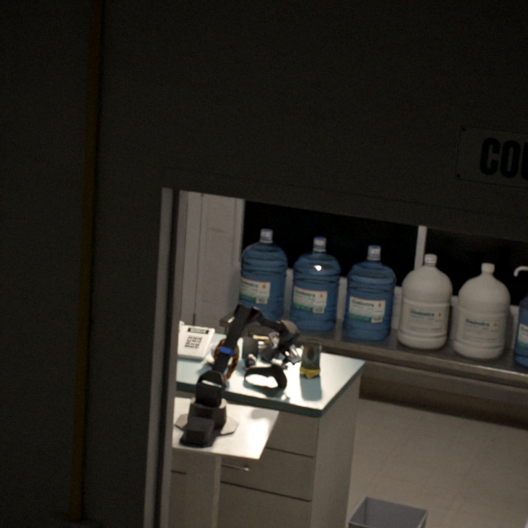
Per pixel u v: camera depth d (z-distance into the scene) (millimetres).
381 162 2296
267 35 2315
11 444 2690
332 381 4875
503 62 2188
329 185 2337
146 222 2470
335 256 7334
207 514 4361
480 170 2237
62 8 2437
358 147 2304
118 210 2490
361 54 2266
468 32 2196
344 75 2284
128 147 2454
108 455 2617
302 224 7358
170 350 2579
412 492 6123
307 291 6996
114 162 2471
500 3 2168
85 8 2421
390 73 2256
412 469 6388
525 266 6985
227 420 4368
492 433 6939
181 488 4850
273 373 4764
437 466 6448
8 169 2551
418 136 2264
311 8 2278
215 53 2355
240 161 2385
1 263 2603
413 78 2245
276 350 4724
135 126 2440
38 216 2551
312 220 7333
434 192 2276
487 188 2243
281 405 4635
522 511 6013
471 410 7201
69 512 2647
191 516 4372
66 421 2633
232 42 2340
